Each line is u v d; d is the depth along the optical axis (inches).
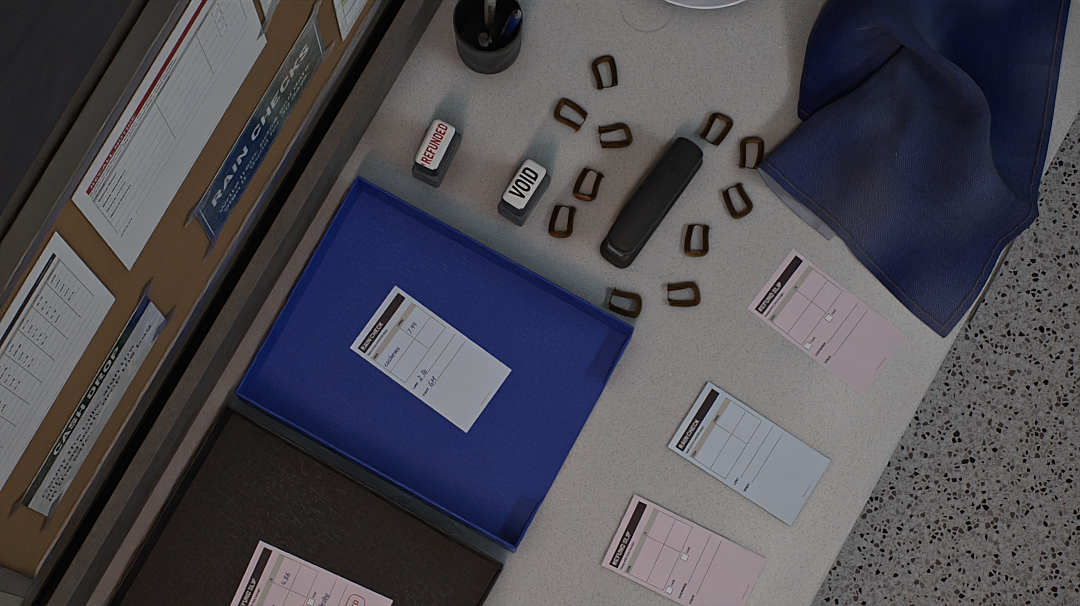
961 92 106.54
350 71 107.39
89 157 70.60
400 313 106.80
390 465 105.79
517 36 105.09
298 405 106.14
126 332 86.53
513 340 106.69
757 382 106.69
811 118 107.35
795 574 105.43
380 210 107.50
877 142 105.99
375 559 105.16
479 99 108.48
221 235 93.08
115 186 75.24
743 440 106.18
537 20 109.07
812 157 106.92
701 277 107.37
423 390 106.29
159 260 85.87
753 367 106.79
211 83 79.58
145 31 70.87
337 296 106.89
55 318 76.73
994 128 108.46
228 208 91.42
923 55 106.27
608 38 108.98
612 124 108.38
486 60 106.17
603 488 105.90
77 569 101.19
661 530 105.54
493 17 106.92
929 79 107.85
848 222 107.44
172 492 105.66
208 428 106.10
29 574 92.63
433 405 106.19
